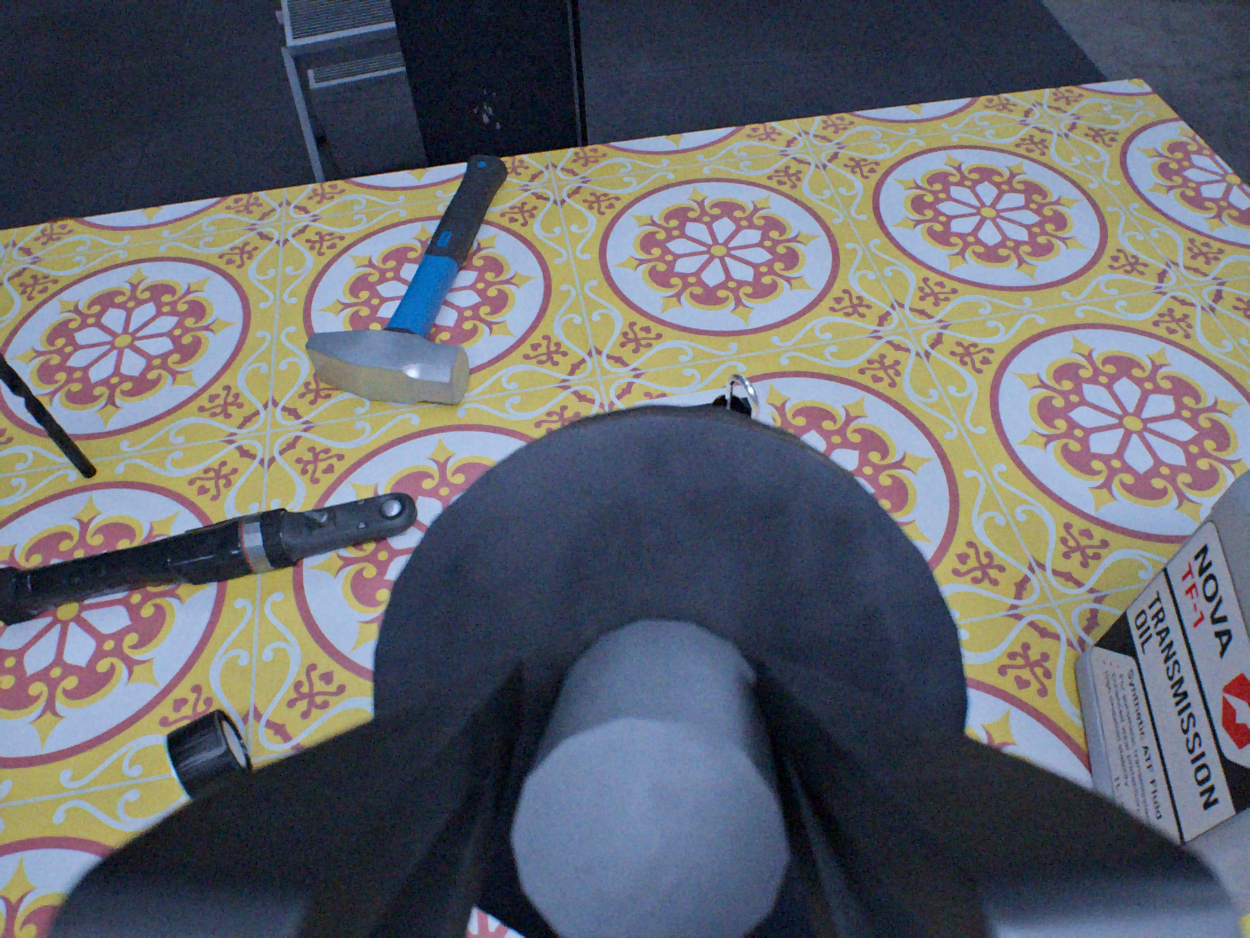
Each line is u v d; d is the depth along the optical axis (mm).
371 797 85
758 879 115
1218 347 667
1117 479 596
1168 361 659
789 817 123
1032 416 630
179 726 505
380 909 82
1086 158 812
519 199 788
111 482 610
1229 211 764
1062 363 660
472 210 738
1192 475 597
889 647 150
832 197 782
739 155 822
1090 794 82
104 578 530
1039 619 535
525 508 151
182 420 643
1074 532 572
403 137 2403
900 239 747
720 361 667
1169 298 700
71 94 2585
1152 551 562
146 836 75
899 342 675
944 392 645
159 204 2252
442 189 799
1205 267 721
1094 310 693
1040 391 644
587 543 151
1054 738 492
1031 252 735
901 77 2538
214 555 534
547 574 152
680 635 143
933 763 92
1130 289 706
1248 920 433
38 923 443
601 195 789
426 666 156
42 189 2306
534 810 115
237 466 617
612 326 691
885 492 593
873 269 725
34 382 668
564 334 687
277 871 70
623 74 2571
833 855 111
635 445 148
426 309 667
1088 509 582
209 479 610
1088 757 485
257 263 744
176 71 2644
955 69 2561
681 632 145
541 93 1271
